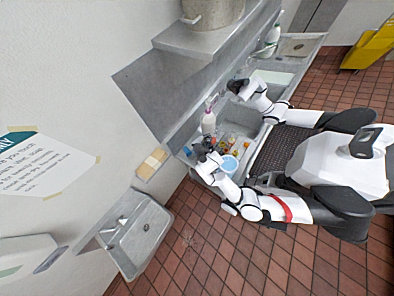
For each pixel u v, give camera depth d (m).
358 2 2.527
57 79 0.429
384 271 1.362
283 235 1.511
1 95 0.377
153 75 0.666
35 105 0.420
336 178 0.504
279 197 0.528
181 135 1.115
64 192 0.593
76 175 0.592
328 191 0.485
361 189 0.486
